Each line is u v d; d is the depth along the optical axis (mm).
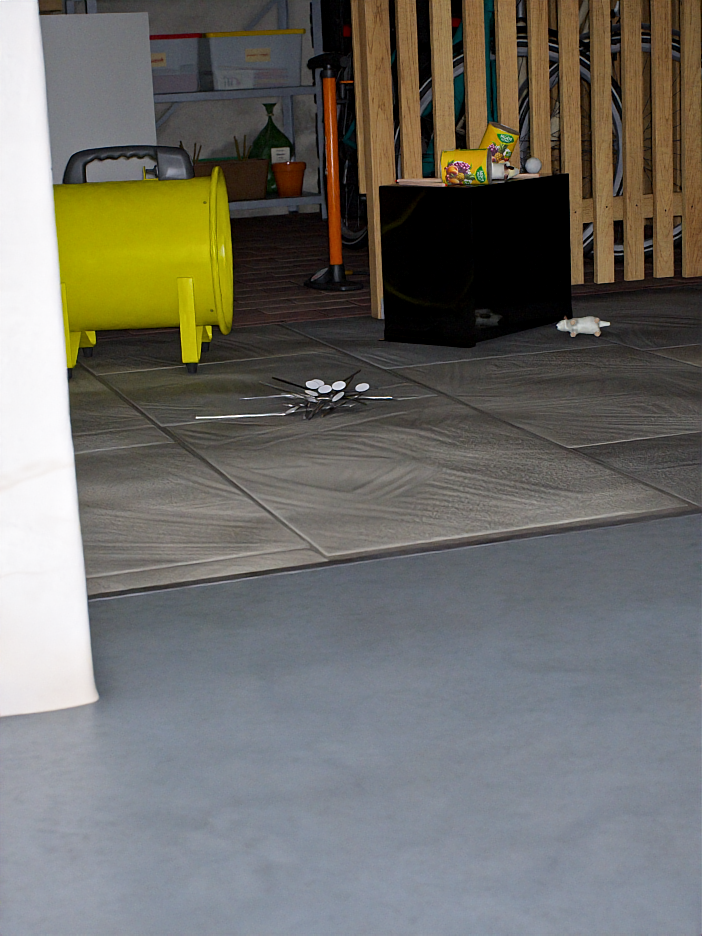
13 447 1705
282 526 2419
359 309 4449
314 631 1968
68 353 3612
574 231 4385
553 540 2285
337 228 4876
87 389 3518
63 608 1754
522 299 3929
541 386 3328
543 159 4319
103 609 2083
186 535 2394
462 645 1898
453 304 3824
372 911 1316
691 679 1764
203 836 1458
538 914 1299
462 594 2076
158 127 7052
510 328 3905
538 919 1291
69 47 4419
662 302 4331
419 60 6665
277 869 1392
